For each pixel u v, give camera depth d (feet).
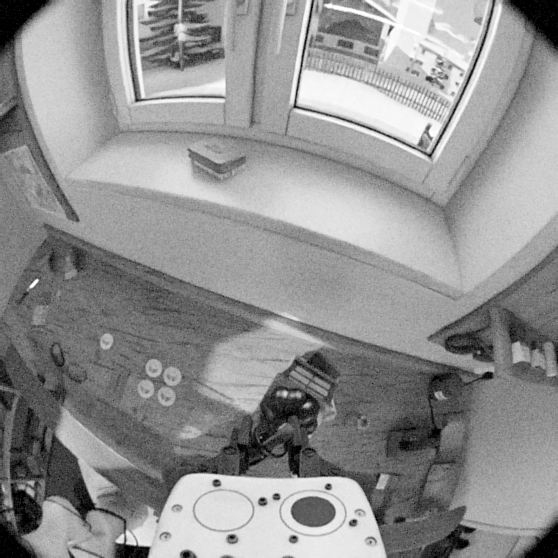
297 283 1.534
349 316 1.698
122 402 1.652
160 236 1.567
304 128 1.294
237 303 2.076
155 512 0.906
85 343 1.846
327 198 1.256
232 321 2.222
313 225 1.127
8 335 1.543
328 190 1.299
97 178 1.215
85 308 2.034
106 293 2.170
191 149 1.203
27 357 1.532
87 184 1.246
